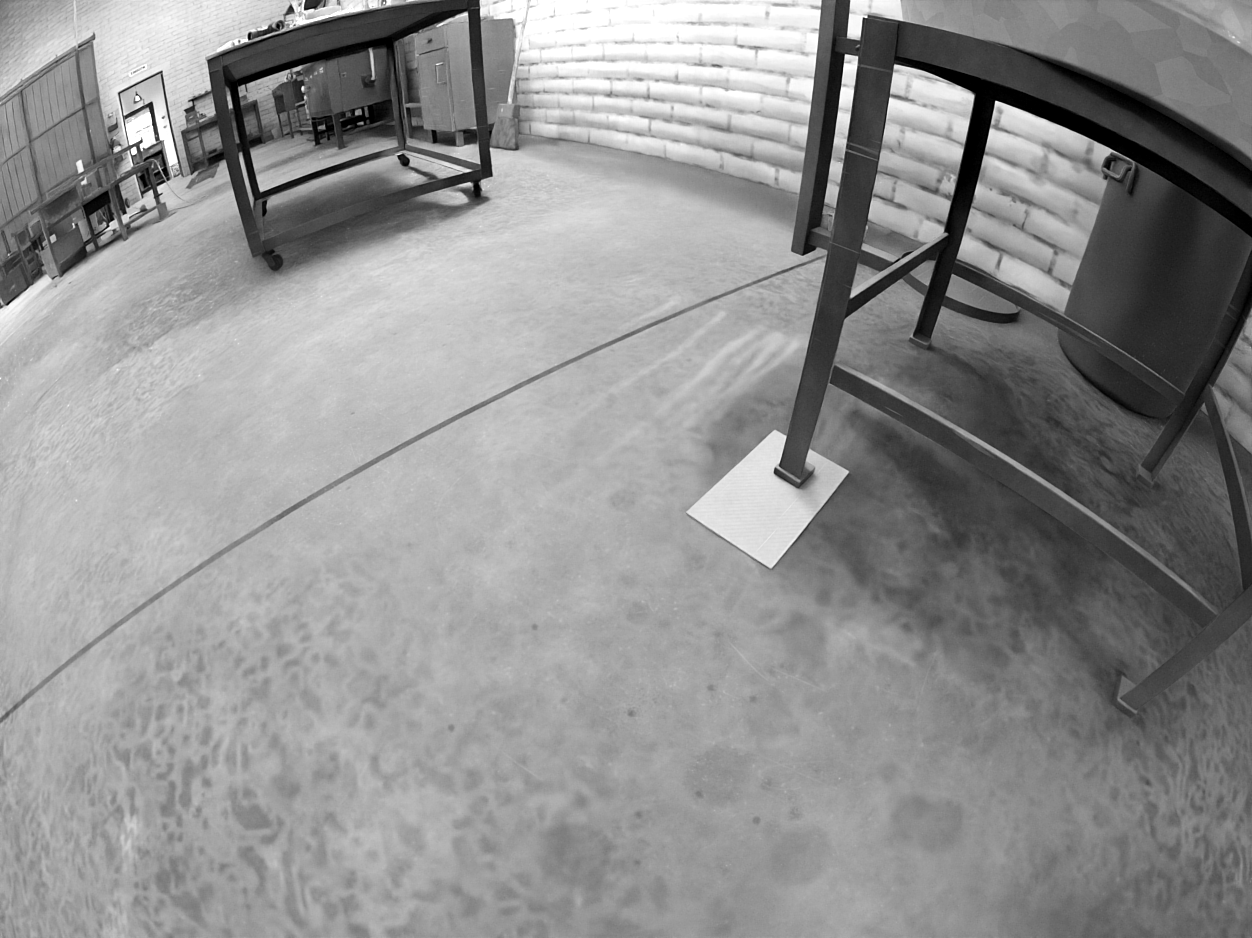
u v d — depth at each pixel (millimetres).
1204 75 107
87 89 2945
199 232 1839
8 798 189
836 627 500
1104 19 144
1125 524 589
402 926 284
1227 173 148
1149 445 733
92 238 2437
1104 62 166
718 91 1594
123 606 452
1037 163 964
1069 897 264
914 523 598
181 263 1484
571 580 539
